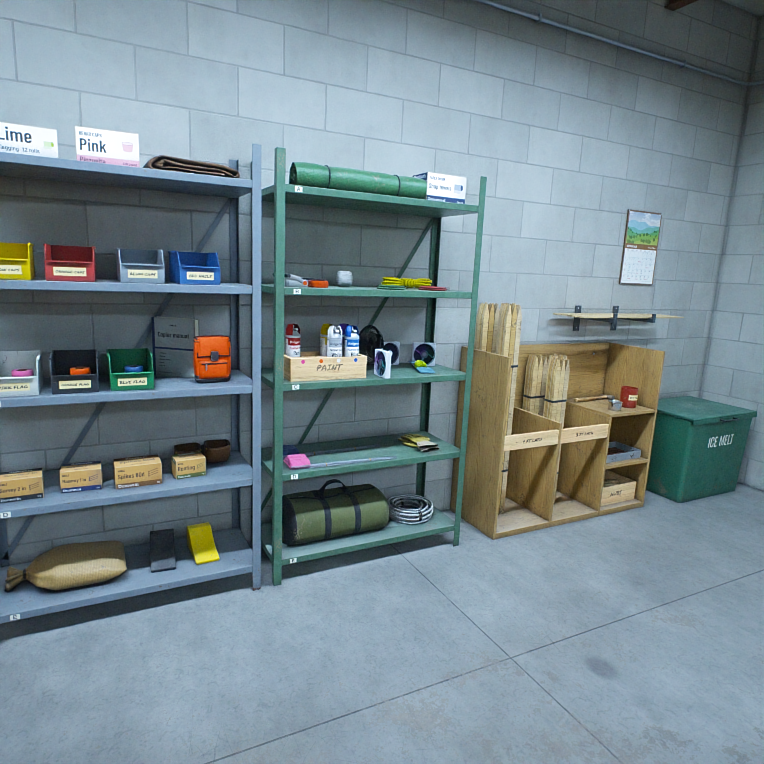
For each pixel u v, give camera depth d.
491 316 3.136
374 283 2.884
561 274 3.444
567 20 3.107
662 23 3.422
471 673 2.013
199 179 2.048
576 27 3.143
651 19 3.377
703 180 3.862
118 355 2.290
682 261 3.925
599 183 3.441
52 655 2.011
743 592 2.624
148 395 2.112
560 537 3.100
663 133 3.605
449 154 2.936
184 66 2.305
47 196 2.179
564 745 1.720
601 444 3.336
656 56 3.414
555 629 2.286
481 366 3.048
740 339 4.018
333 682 1.940
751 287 3.933
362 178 2.369
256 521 2.408
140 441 2.512
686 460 3.587
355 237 2.788
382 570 2.678
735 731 1.803
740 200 3.969
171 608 2.314
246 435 2.731
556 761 1.662
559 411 3.339
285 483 2.875
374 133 2.729
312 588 2.503
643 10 3.336
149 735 1.691
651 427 3.475
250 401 2.707
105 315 2.351
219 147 2.425
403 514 2.897
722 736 1.781
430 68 2.795
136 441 2.504
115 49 2.187
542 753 1.688
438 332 3.119
